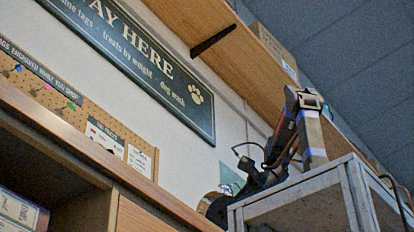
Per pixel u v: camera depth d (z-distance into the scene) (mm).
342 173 1070
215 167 2609
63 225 1078
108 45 2247
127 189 1082
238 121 3061
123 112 2171
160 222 1122
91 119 1947
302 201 1117
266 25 4214
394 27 4372
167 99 2461
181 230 1175
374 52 4529
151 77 2426
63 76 1957
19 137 928
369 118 5078
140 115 2263
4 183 1065
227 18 2790
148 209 1110
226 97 2995
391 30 4389
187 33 2861
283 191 1146
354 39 4409
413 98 4961
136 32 2487
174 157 2343
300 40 4354
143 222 1076
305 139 1409
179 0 2703
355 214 1004
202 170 2494
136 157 2074
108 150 1056
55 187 1077
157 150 2204
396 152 5472
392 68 4675
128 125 2161
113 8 2408
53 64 1939
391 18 4306
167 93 2484
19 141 968
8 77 1697
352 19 4269
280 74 3092
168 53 2660
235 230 1180
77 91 1950
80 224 1044
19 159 1007
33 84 1777
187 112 2564
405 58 4613
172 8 2739
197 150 2534
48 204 1122
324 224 1261
